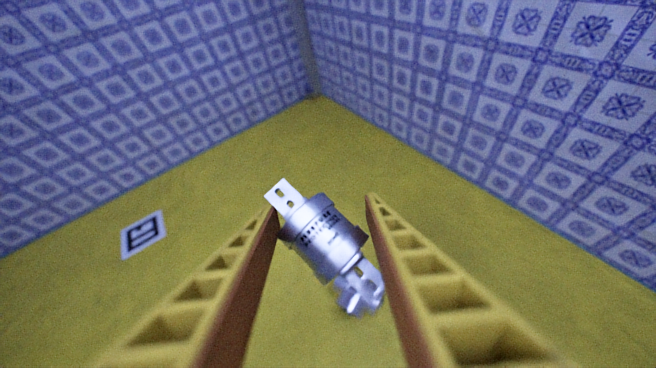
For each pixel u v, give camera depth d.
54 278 0.501
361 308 0.344
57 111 0.484
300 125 0.726
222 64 0.616
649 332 0.310
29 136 0.479
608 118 0.274
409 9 0.395
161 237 0.529
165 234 0.533
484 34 0.328
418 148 0.576
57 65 0.451
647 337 0.307
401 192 0.510
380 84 0.557
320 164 0.603
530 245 0.401
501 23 0.305
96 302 0.452
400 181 0.530
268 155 0.657
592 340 0.313
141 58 0.516
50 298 0.472
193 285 0.064
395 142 0.614
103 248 0.533
